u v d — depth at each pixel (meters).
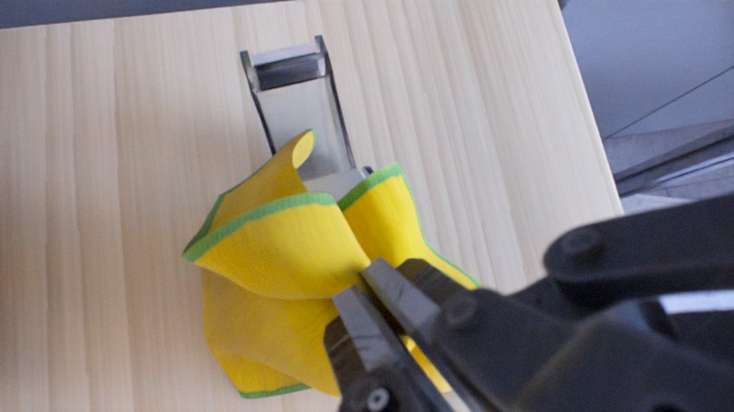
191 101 0.195
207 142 0.192
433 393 0.066
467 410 0.177
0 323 0.168
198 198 0.186
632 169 0.715
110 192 0.183
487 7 0.221
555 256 0.056
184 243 0.181
